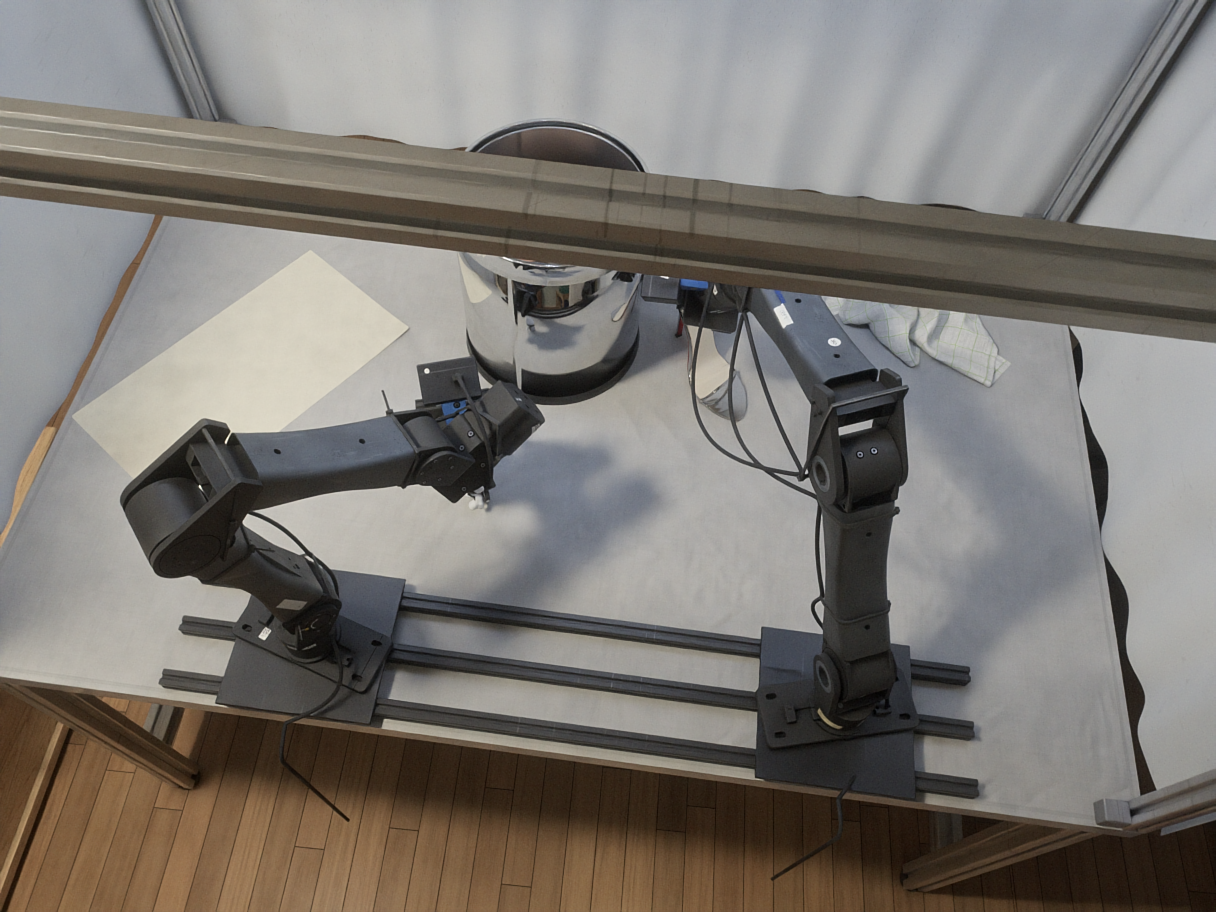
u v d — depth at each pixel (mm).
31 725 1768
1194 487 1130
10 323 1236
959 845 1547
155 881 1765
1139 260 379
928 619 1254
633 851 1822
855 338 1485
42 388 1324
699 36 1401
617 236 378
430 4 1418
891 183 1597
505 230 391
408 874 1787
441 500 1315
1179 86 1286
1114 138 1421
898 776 1124
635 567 1275
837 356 935
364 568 1260
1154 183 1329
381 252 1537
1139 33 1317
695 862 1817
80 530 1272
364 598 1211
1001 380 1454
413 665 1194
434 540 1284
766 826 1854
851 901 1792
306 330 1452
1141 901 1811
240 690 1146
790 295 992
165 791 1845
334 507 1303
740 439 1078
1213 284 366
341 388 1402
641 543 1294
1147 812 1080
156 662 1186
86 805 1827
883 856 1835
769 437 1387
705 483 1344
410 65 1518
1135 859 1849
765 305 998
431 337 1455
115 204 399
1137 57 1333
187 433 826
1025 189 1574
